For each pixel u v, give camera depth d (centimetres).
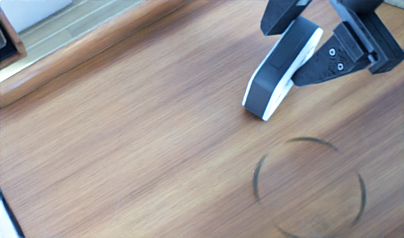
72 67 58.1
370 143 49.7
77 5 180.7
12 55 124.6
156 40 58.6
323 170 49.3
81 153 53.8
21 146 55.2
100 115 55.4
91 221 50.5
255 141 51.6
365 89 52.3
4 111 57.4
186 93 55.1
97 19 176.7
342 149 49.9
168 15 59.9
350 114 51.3
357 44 40.2
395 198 47.0
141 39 58.9
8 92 55.2
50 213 51.5
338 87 52.8
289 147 50.8
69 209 51.4
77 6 180.5
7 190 53.2
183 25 58.9
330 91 52.8
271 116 52.5
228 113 53.4
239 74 55.2
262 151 51.1
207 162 51.4
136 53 58.2
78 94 57.0
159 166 52.0
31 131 55.8
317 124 51.4
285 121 52.1
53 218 51.2
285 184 49.3
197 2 60.1
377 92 51.9
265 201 48.8
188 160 51.8
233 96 54.1
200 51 57.1
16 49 125.2
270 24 49.6
